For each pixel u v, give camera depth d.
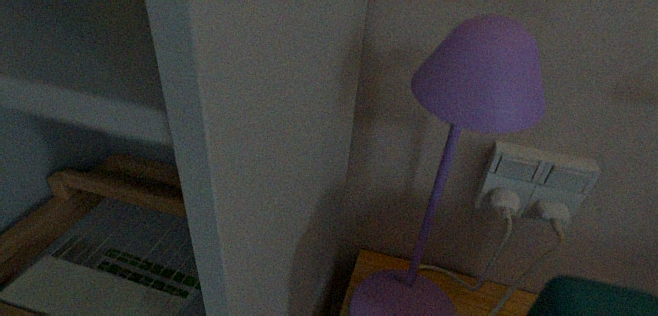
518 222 0.548
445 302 0.556
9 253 0.482
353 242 0.660
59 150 0.569
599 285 0.248
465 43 0.282
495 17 0.293
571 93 0.435
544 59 0.423
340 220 0.611
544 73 0.431
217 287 0.219
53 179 0.533
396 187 0.573
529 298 0.597
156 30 0.138
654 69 0.400
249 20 0.171
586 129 0.452
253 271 0.254
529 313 0.275
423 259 0.638
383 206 0.599
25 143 0.517
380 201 0.595
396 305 0.546
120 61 0.201
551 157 0.467
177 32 0.136
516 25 0.284
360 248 0.664
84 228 0.566
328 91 0.343
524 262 0.585
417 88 0.316
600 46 0.402
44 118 0.535
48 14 0.249
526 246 0.567
